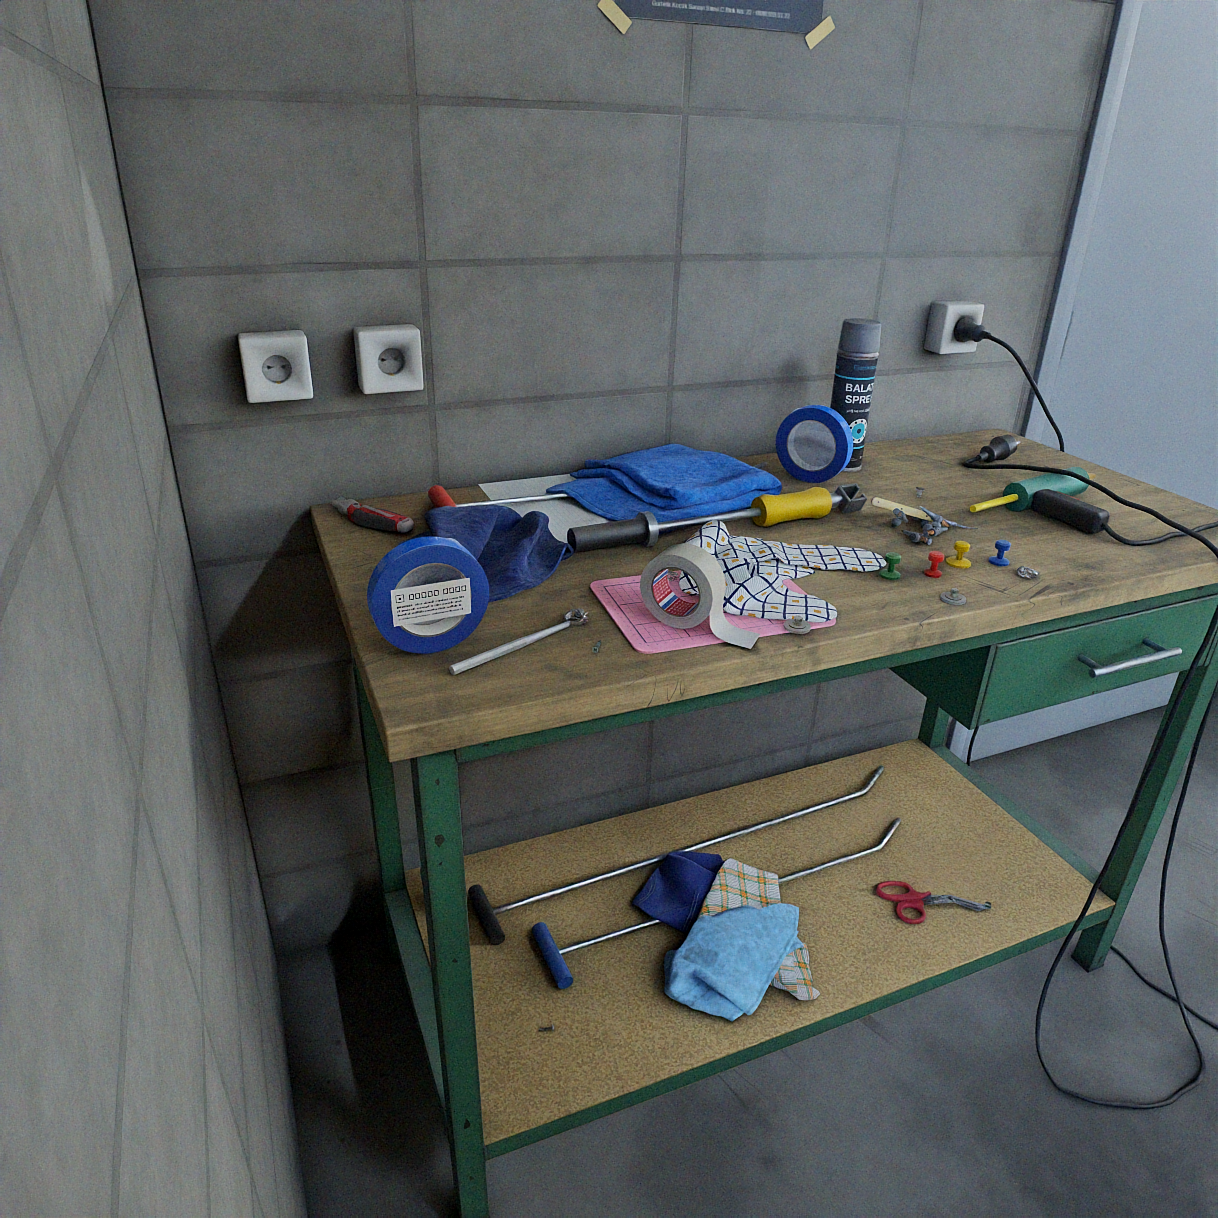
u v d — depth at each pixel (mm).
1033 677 1182
